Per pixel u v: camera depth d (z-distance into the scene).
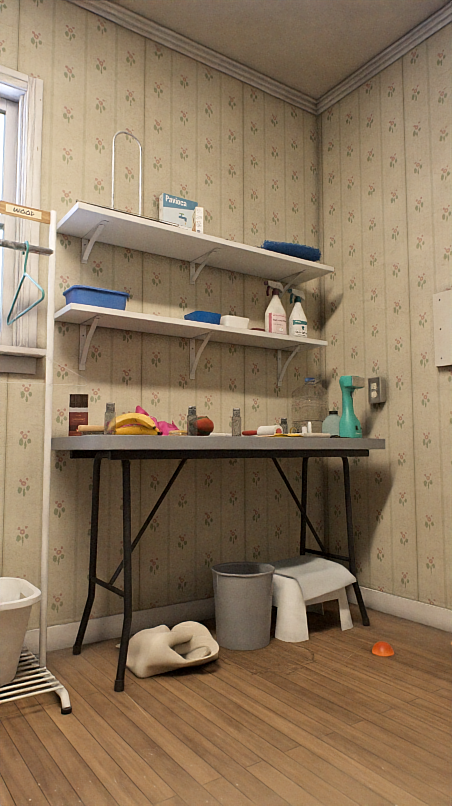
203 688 1.680
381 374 2.543
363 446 2.260
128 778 1.221
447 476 2.243
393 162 2.542
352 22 2.398
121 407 2.224
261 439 1.966
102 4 2.272
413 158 2.451
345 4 2.301
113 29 2.322
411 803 1.132
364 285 2.651
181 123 2.482
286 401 2.717
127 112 2.332
